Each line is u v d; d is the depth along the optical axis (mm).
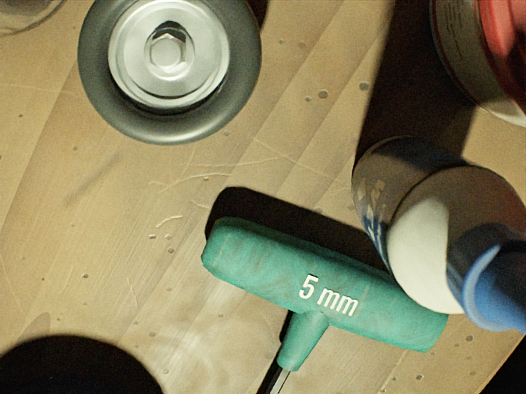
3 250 224
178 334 231
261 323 229
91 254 223
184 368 235
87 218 220
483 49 151
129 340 232
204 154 213
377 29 201
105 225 220
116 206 218
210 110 165
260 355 233
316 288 205
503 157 211
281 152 213
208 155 213
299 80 206
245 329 230
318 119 210
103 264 224
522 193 215
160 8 166
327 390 236
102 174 216
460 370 234
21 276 226
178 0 162
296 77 206
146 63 168
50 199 218
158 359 234
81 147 213
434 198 132
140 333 231
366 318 208
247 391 237
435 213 130
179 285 226
